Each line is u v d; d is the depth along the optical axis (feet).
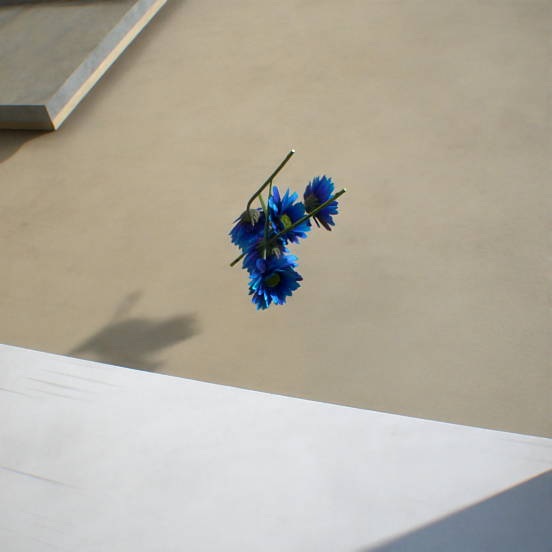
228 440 2.082
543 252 3.360
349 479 1.936
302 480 1.962
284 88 4.503
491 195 3.636
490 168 3.748
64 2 5.379
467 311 3.253
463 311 3.258
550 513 1.764
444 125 4.012
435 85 4.235
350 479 1.936
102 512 2.020
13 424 2.266
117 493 2.048
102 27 5.005
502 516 1.788
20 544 2.006
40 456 2.174
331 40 4.718
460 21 4.575
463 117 4.022
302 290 3.518
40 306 3.811
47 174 4.483
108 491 2.057
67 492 2.081
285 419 2.086
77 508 2.043
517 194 3.605
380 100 4.250
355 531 1.846
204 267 3.737
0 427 2.269
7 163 4.649
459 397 3.008
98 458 2.130
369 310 3.367
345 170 3.953
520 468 1.853
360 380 3.155
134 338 3.551
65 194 4.325
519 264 3.348
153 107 4.668
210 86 4.677
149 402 2.215
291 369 3.261
